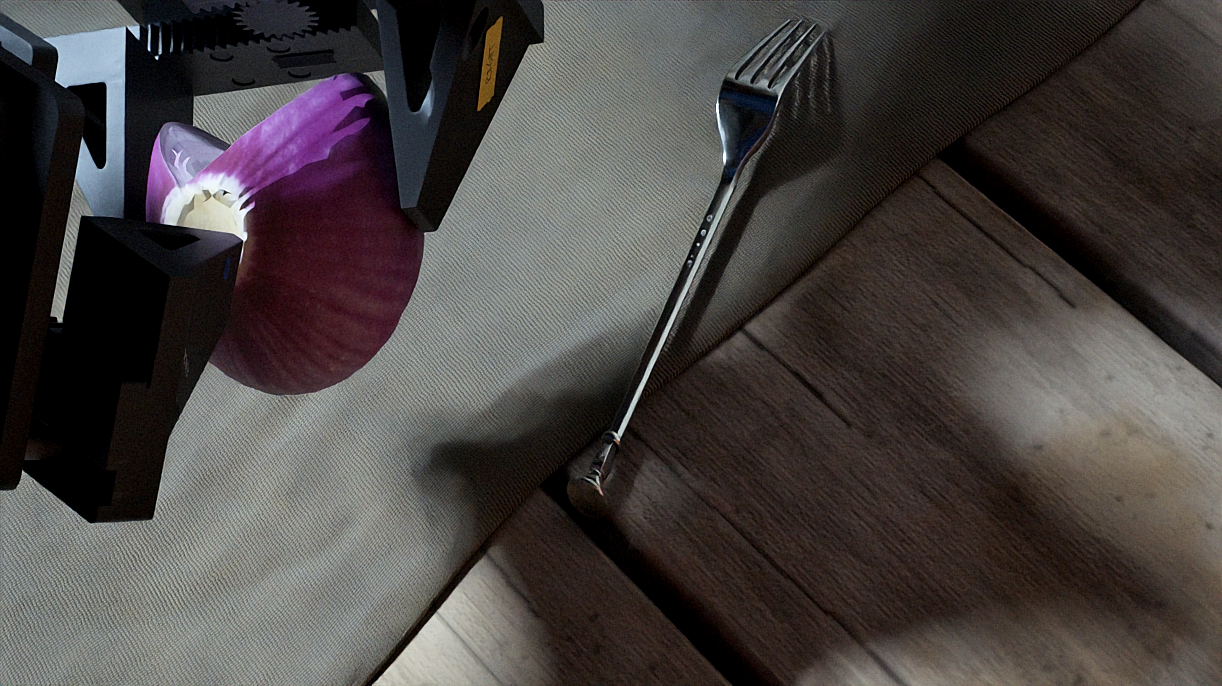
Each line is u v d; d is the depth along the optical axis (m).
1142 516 0.802
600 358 0.863
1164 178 0.874
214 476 0.857
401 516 0.836
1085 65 0.906
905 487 0.820
